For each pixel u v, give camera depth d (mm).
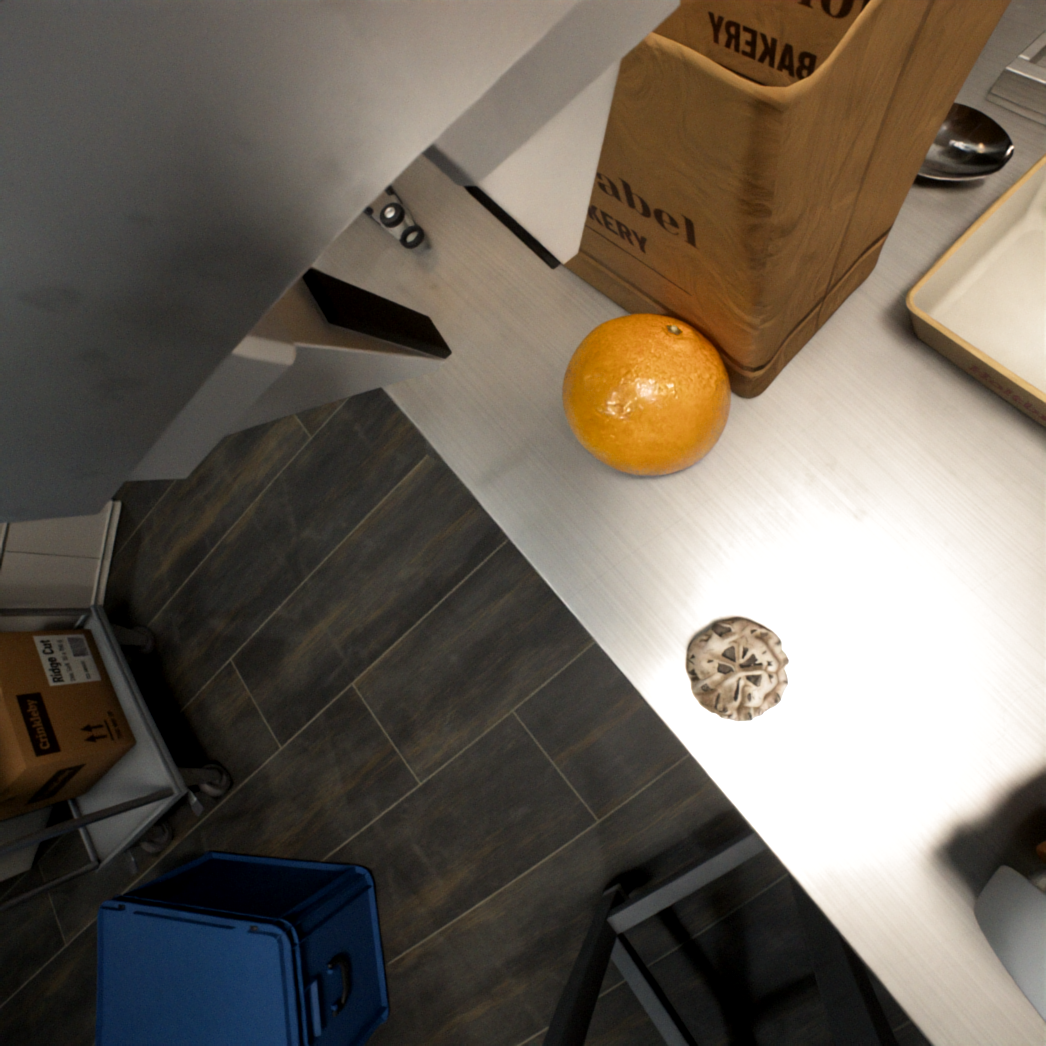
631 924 923
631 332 228
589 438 243
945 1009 210
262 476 1623
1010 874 181
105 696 1433
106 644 1485
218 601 1626
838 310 262
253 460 1645
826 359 262
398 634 1395
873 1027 403
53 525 1642
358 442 1514
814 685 246
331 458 1539
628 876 1089
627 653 279
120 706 1449
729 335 218
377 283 366
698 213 159
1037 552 219
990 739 217
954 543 232
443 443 331
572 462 302
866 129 132
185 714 1623
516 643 1285
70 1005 1656
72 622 1729
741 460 271
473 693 1306
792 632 252
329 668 1455
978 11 128
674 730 265
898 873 222
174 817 1593
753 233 144
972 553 228
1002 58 248
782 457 264
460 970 1223
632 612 281
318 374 75
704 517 274
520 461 313
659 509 282
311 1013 1065
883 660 236
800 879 235
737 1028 1008
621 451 236
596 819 1168
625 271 250
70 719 1311
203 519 1691
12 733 1189
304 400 80
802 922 569
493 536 1339
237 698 1556
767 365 235
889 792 228
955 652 226
